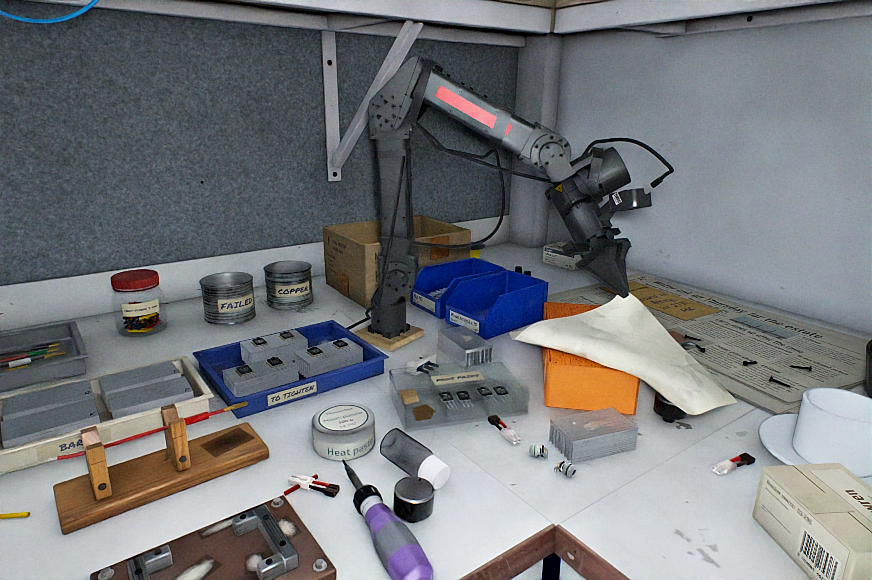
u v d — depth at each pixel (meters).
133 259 1.103
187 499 0.595
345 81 1.260
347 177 1.324
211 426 0.725
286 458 0.662
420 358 0.878
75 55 0.971
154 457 0.637
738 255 1.211
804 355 0.937
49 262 1.025
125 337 0.988
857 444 0.617
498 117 0.842
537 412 0.766
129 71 1.021
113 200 1.058
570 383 0.762
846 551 0.469
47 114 0.969
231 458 0.635
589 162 0.854
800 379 0.856
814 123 1.060
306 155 1.252
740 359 0.918
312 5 0.810
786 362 0.910
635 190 0.793
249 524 0.533
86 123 1.004
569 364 0.757
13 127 0.948
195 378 0.783
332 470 0.642
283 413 0.756
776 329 1.047
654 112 1.307
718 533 0.559
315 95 1.229
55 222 1.015
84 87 0.989
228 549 0.515
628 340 0.771
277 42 1.155
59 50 0.957
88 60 0.983
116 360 0.902
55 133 0.982
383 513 0.537
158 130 1.071
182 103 1.082
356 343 0.919
